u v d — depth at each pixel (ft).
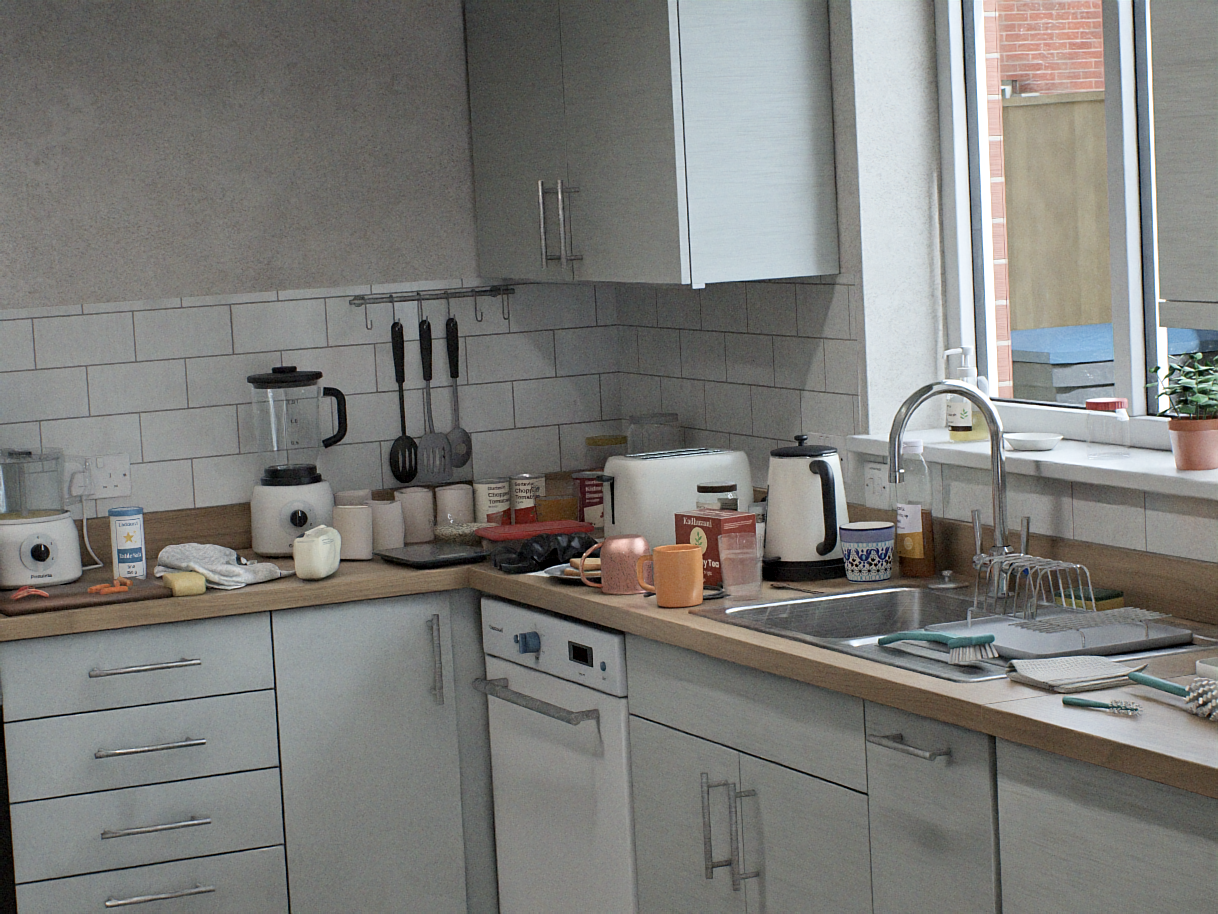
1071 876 12.398
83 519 19.065
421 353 19.832
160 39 19.143
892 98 17.506
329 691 17.838
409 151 19.916
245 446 19.560
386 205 19.873
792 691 14.532
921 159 17.617
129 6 19.043
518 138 19.276
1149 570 15.016
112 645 17.252
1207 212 12.676
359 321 19.837
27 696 17.060
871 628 16.191
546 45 18.745
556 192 18.759
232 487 19.541
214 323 19.414
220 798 17.593
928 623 16.162
